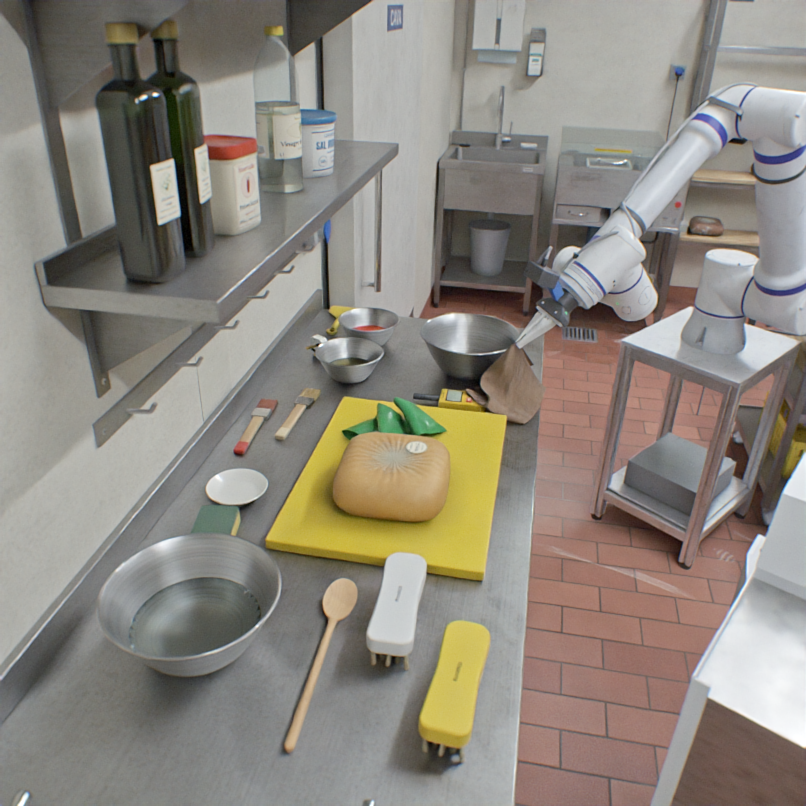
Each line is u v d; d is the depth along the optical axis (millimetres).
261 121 1275
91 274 939
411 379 1747
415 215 3046
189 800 828
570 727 1935
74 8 820
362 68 1949
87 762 865
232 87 1392
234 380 1570
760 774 792
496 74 4270
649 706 1997
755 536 2645
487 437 1489
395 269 2743
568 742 1895
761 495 2867
